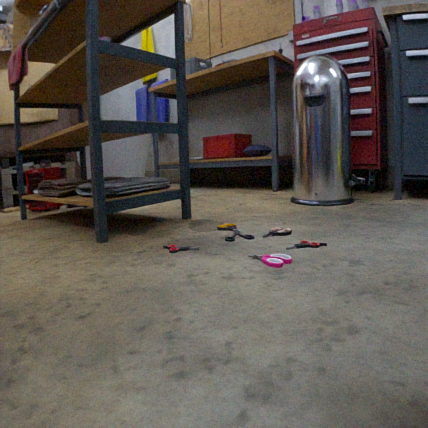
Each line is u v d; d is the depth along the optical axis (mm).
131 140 2392
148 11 1368
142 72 1445
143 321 519
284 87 2666
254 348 427
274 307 542
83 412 312
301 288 611
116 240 1098
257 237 1027
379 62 1824
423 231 940
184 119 1371
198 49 3234
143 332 484
